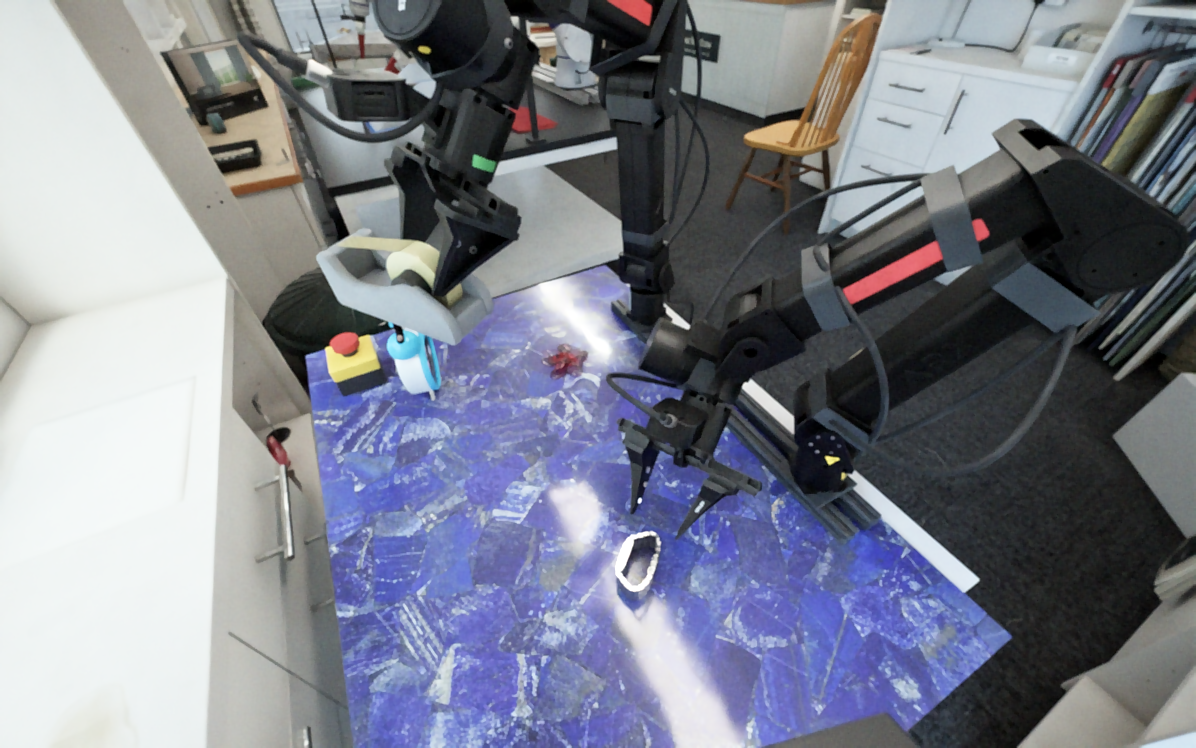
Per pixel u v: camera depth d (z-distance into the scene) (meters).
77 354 0.789
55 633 0.466
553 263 2.151
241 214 1.326
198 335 0.818
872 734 0.158
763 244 2.709
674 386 0.550
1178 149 1.529
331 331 1.241
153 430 0.659
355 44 3.493
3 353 0.775
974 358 0.404
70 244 0.819
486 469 0.644
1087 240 0.310
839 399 0.475
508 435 0.687
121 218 0.832
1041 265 0.340
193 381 0.731
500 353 0.822
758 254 2.628
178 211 0.865
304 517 0.858
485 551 0.558
